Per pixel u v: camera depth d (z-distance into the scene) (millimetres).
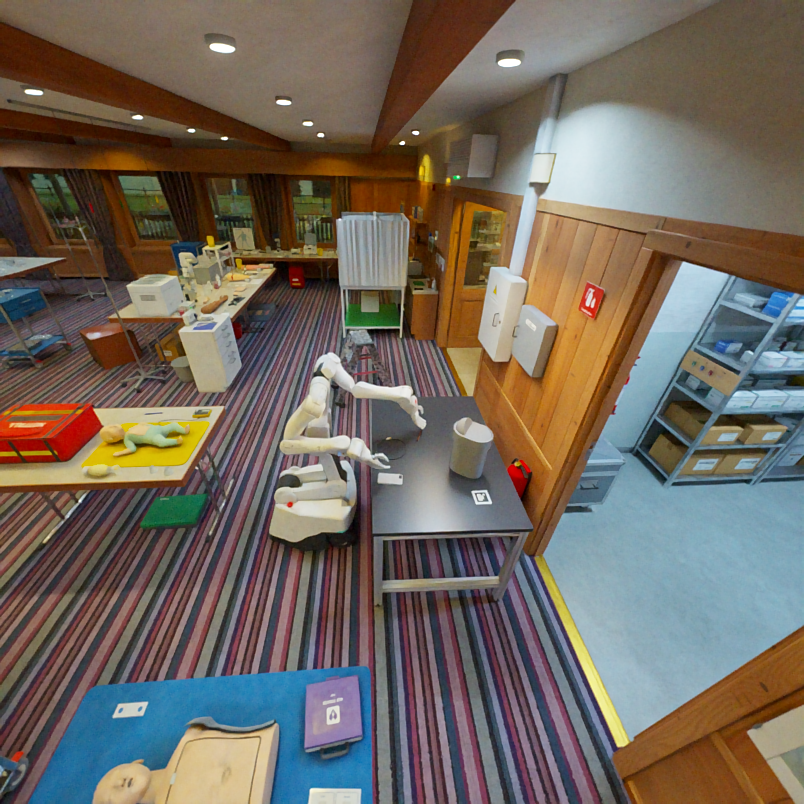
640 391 2968
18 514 2616
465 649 1939
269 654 1898
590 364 1716
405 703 1736
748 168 998
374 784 1504
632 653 1942
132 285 3968
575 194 1815
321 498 2354
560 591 2223
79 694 1736
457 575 2296
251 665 1854
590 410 1723
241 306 4548
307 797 1465
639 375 2872
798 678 889
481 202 3221
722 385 2475
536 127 2210
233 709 1697
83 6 1223
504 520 1765
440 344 5299
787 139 905
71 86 1701
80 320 5896
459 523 1744
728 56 1047
